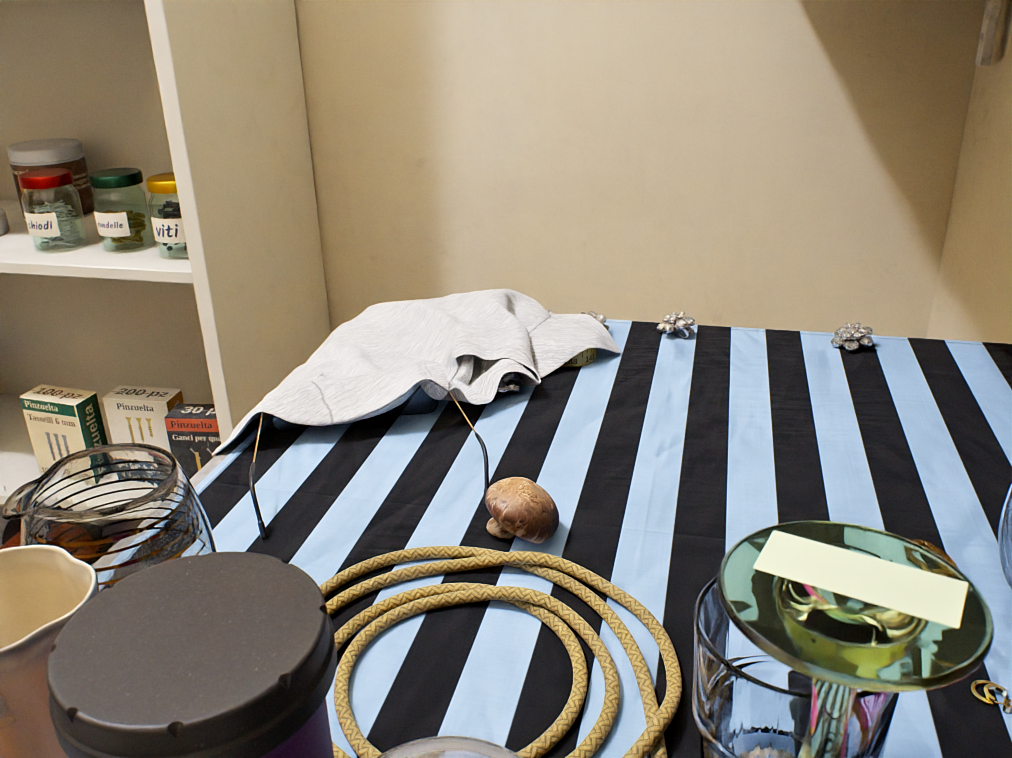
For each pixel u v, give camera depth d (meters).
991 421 0.665
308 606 0.271
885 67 1.122
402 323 0.840
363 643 0.454
